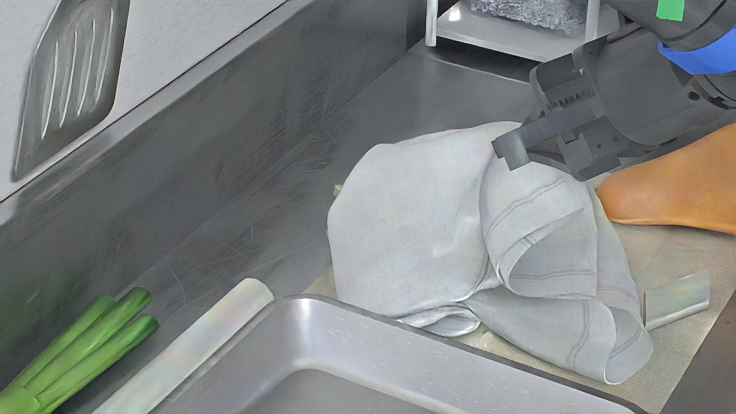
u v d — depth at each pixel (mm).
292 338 865
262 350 847
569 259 912
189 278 937
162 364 832
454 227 903
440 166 884
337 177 1033
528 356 881
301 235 977
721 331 905
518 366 817
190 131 944
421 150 893
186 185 956
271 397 847
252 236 975
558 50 1152
